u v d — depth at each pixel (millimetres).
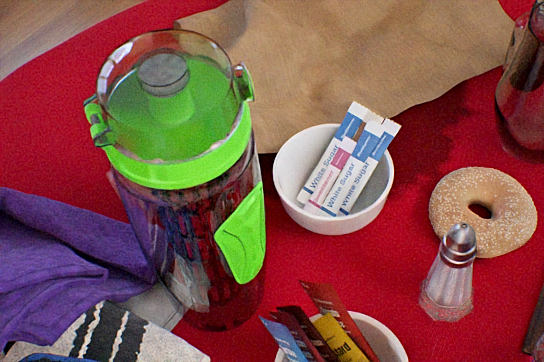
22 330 549
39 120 762
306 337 530
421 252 652
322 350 543
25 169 729
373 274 643
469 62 756
